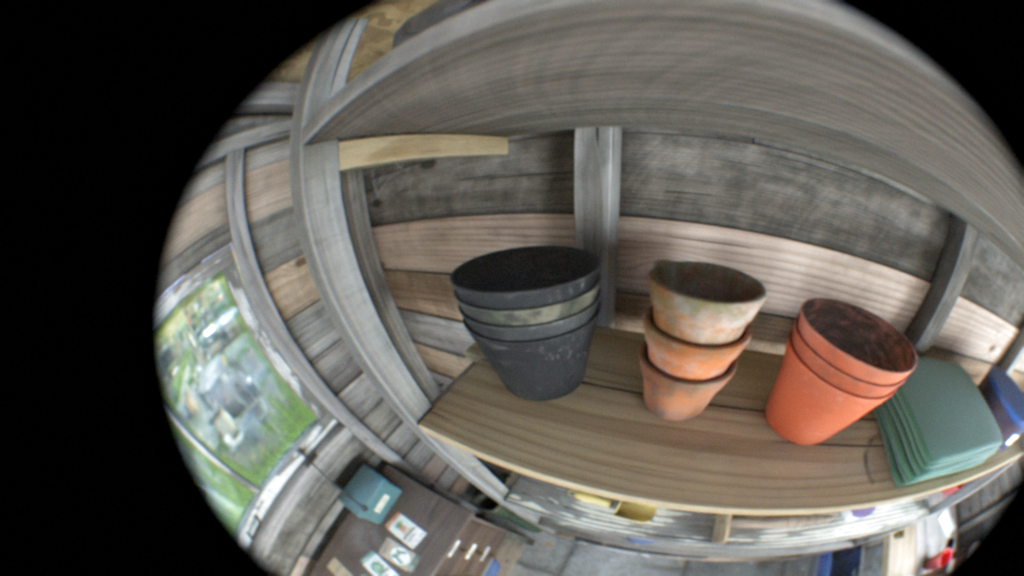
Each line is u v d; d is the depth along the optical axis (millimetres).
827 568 531
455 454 318
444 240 470
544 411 283
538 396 286
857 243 282
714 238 348
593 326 261
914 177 116
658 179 320
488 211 415
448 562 407
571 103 147
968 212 97
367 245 505
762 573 783
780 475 202
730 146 261
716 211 329
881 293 303
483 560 575
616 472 220
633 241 384
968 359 263
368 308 182
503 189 381
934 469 115
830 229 287
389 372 213
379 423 651
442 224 445
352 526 364
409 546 383
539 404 291
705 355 197
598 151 273
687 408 252
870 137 87
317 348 446
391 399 224
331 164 99
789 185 270
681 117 179
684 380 227
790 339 249
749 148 255
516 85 96
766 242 327
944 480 113
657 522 424
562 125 233
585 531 658
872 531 269
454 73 62
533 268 305
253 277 223
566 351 247
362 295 173
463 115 140
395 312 650
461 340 647
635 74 87
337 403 470
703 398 243
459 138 210
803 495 176
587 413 283
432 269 532
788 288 360
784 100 86
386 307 616
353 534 339
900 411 196
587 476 215
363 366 198
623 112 177
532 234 417
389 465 613
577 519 430
